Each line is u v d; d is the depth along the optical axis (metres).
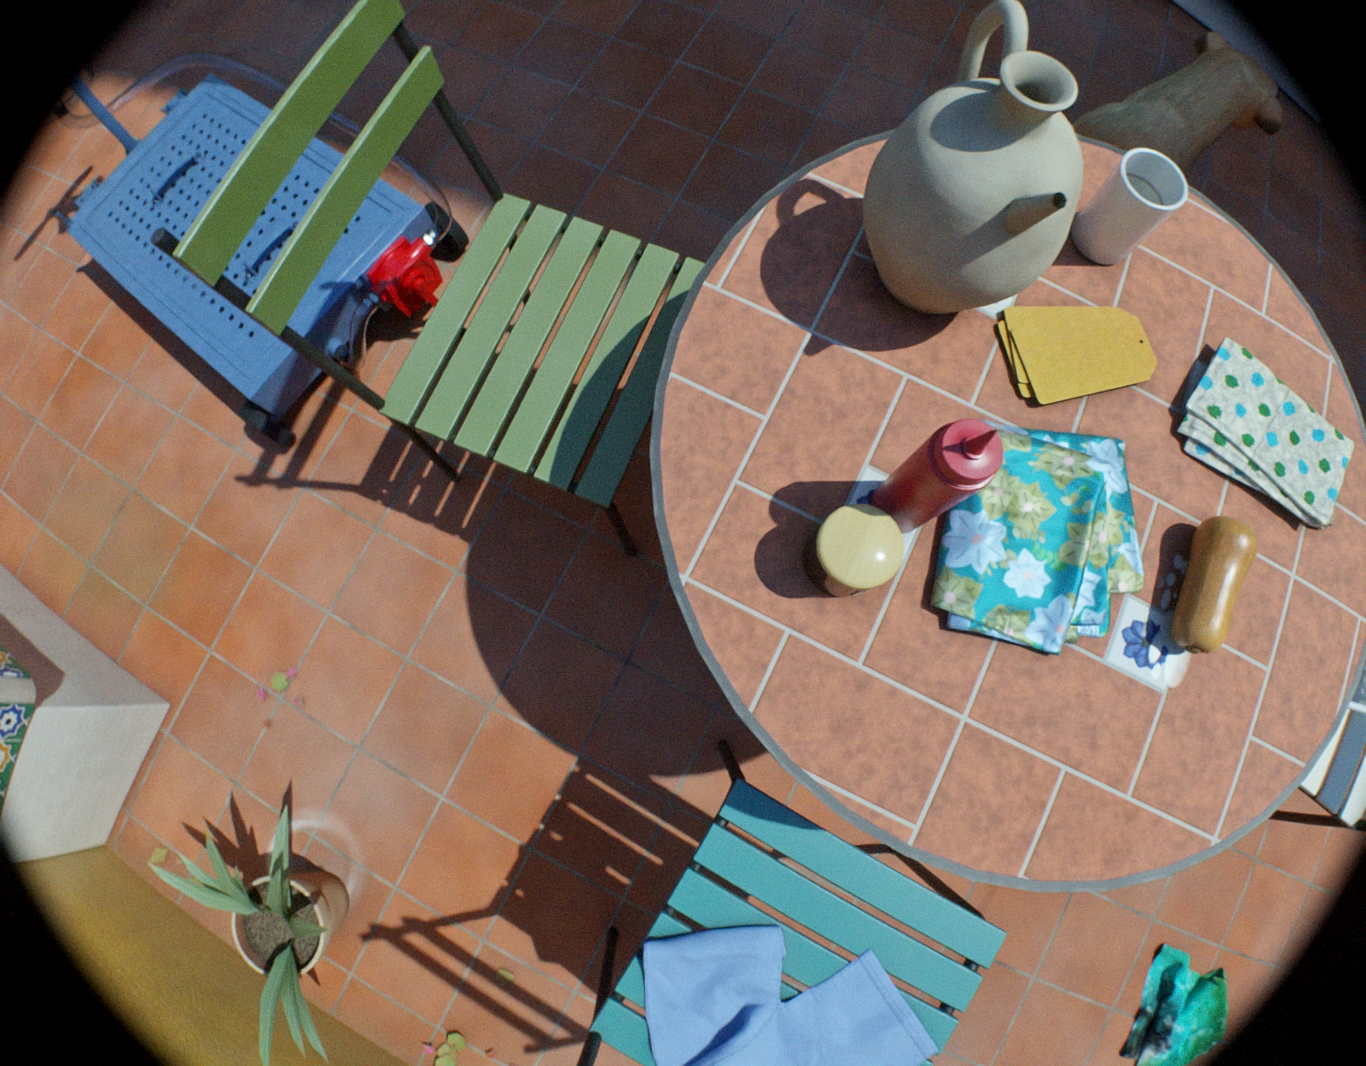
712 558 0.603
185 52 1.672
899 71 1.613
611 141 1.561
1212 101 0.896
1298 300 0.665
